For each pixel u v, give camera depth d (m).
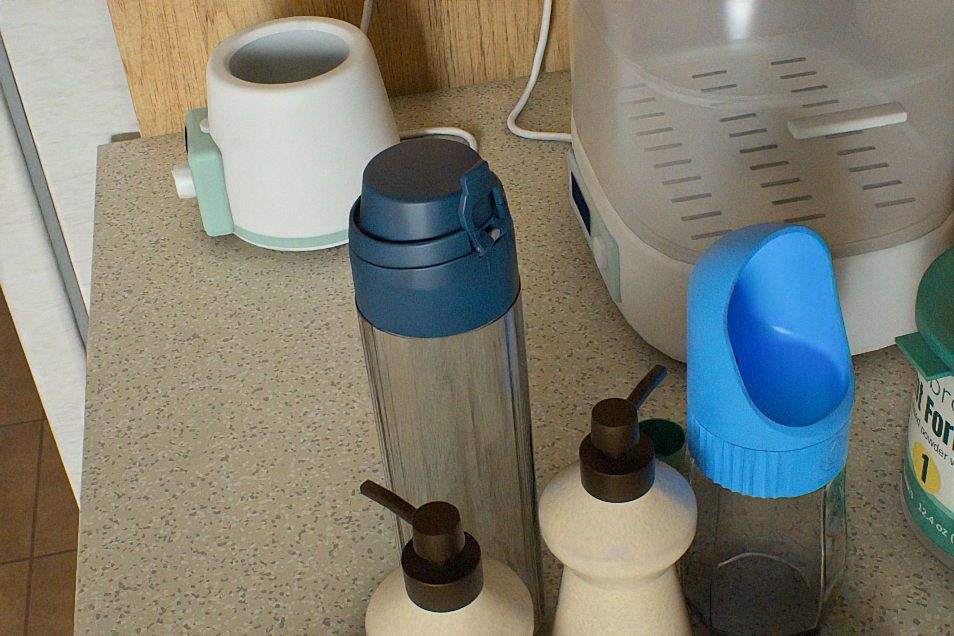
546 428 0.848
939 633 0.710
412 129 1.129
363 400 0.881
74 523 2.127
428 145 0.592
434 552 0.552
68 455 1.359
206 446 0.860
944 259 0.726
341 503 0.814
